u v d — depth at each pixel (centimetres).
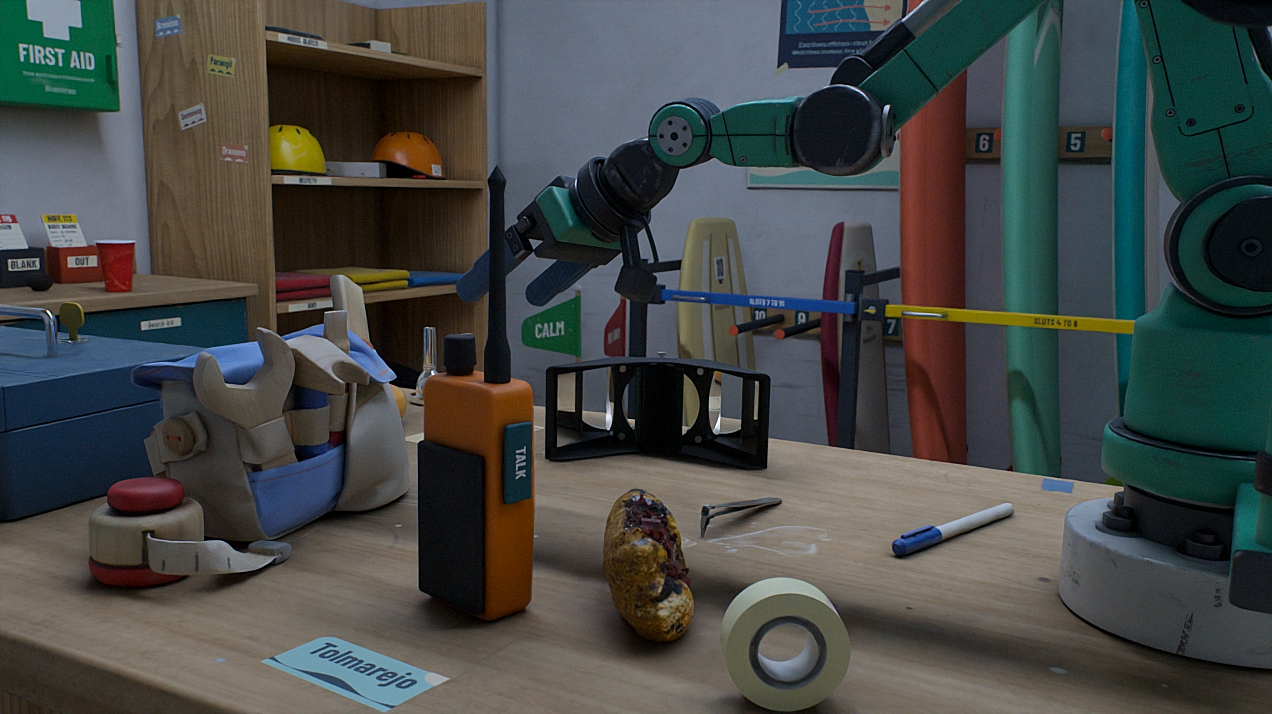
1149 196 262.4
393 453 76.4
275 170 272.2
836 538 71.6
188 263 277.8
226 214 268.8
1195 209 54.8
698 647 54.2
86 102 252.5
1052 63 287.3
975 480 86.9
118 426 78.5
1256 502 50.0
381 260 360.7
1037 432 280.9
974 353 338.1
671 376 92.5
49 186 259.3
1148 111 258.0
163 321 238.9
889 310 273.1
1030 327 274.6
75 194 265.2
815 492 82.3
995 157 324.7
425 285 324.6
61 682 52.8
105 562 60.4
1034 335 276.8
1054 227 300.6
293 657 52.2
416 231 352.3
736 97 364.7
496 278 54.7
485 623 56.6
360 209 349.9
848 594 61.7
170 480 63.2
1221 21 26.7
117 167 274.3
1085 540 58.2
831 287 301.4
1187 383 55.0
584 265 77.3
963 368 321.1
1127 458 57.2
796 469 89.0
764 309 366.6
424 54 341.1
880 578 64.4
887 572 65.5
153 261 284.1
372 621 56.7
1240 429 53.9
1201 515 55.6
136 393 79.7
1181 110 55.0
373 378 75.0
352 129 343.5
